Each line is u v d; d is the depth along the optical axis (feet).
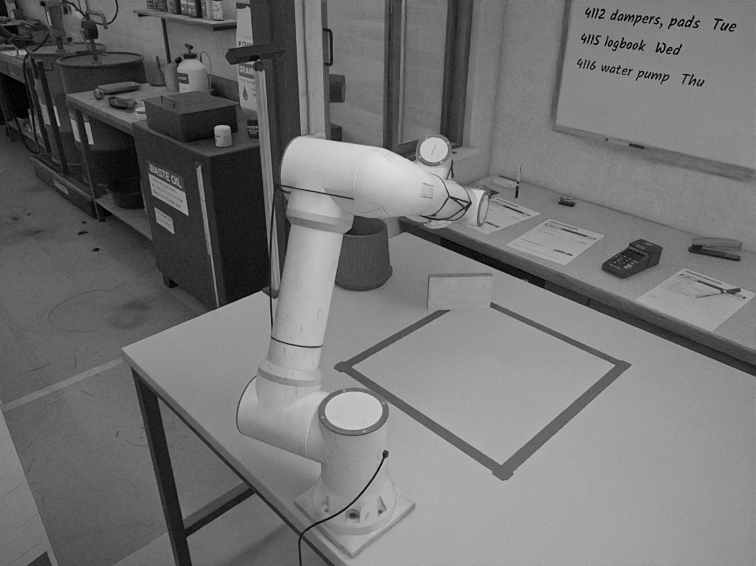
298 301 3.378
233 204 9.535
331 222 3.316
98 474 7.710
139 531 6.972
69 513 7.182
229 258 9.850
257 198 9.806
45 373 9.494
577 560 3.373
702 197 6.739
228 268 9.907
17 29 19.579
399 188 3.189
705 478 3.897
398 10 6.783
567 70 7.363
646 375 4.825
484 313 5.614
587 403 4.524
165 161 10.084
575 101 7.418
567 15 7.126
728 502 3.730
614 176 7.407
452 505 3.697
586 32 7.044
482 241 6.710
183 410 4.459
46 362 9.741
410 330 5.357
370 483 3.333
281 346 3.417
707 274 6.074
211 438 4.226
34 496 7.396
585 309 5.688
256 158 9.523
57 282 12.014
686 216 6.933
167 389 4.630
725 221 6.645
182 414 4.506
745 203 6.441
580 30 7.088
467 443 4.155
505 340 5.235
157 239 11.468
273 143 6.317
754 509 3.685
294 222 3.372
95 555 6.694
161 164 10.239
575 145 7.650
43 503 7.305
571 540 3.486
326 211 3.296
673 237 6.834
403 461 4.007
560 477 3.897
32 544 5.573
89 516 7.147
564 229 6.995
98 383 9.291
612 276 6.022
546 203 7.696
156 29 14.629
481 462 4.004
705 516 3.638
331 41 6.174
